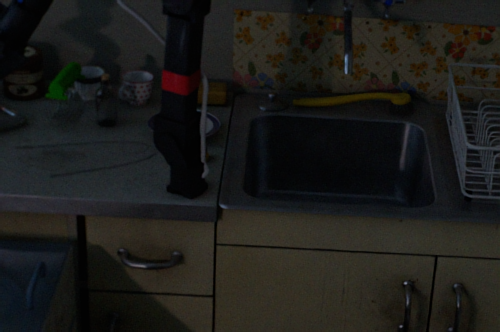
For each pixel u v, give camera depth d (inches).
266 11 98.96
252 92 102.57
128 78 98.73
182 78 81.26
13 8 82.21
